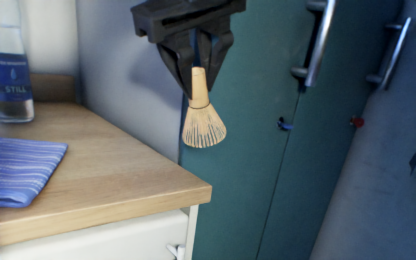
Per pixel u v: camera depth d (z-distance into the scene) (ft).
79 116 2.607
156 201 1.663
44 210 1.382
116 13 2.261
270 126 2.468
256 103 2.270
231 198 2.607
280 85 2.322
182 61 1.351
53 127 2.292
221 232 2.744
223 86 2.037
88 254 1.625
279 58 2.195
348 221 3.612
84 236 1.595
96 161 1.900
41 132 2.172
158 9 1.261
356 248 3.621
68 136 2.183
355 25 2.481
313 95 2.588
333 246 3.831
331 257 3.889
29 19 2.558
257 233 3.078
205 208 2.483
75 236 1.578
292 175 2.954
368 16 2.518
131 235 1.729
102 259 1.693
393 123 3.032
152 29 1.223
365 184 3.369
